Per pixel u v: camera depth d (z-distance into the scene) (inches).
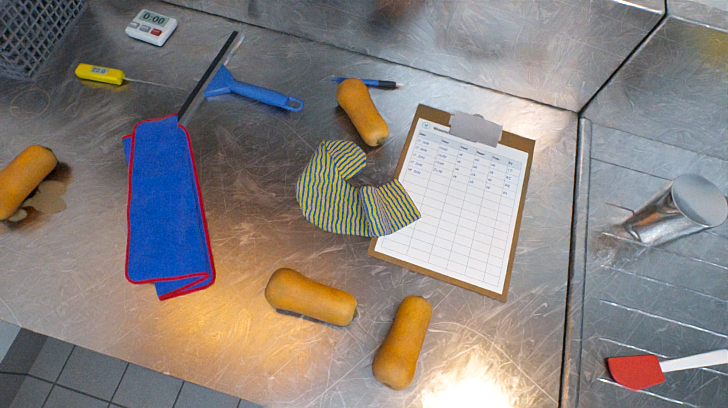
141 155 27.37
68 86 29.57
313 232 26.45
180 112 29.09
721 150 31.21
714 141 30.64
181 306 23.98
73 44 31.15
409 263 25.93
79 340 22.80
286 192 27.45
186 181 26.63
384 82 31.35
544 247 27.25
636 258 28.04
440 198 27.95
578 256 27.17
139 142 27.75
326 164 27.30
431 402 22.91
